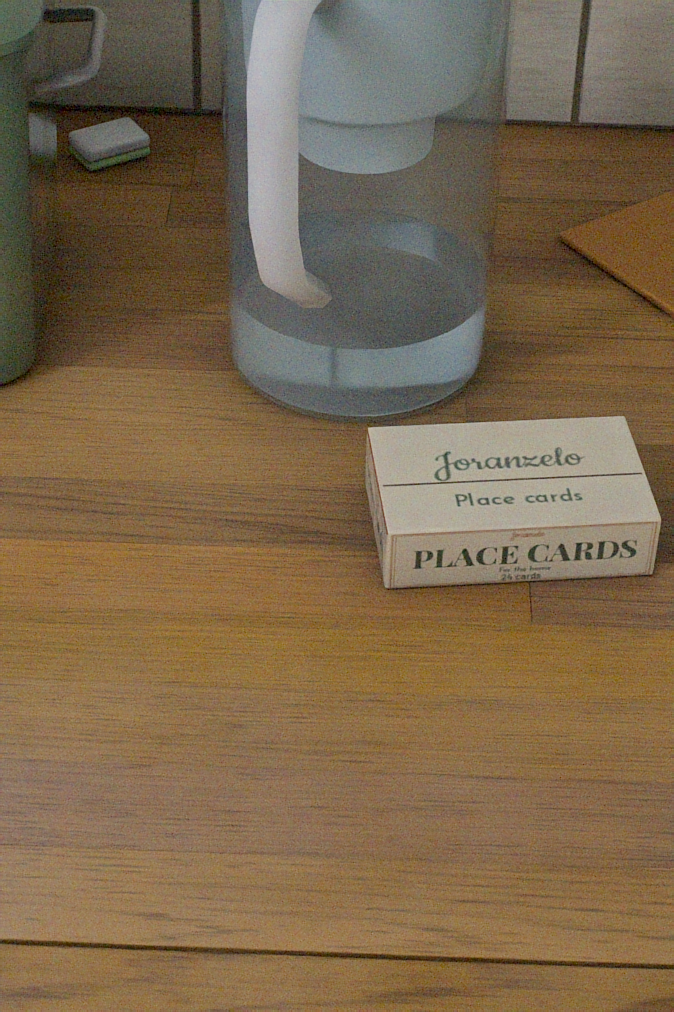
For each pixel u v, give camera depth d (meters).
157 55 1.095
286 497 0.861
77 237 1.018
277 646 0.790
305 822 0.720
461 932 0.683
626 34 1.077
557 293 0.987
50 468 0.873
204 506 0.855
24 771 0.736
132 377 0.926
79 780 0.733
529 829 0.719
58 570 0.822
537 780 0.737
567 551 0.813
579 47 1.087
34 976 0.665
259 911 0.688
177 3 1.075
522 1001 0.661
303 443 0.890
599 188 1.066
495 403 0.916
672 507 0.861
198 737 0.751
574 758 0.746
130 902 0.690
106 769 0.738
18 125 0.835
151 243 1.015
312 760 0.743
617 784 0.737
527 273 1.001
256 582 0.819
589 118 1.109
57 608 0.804
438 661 0.785
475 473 0.827
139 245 1.014
